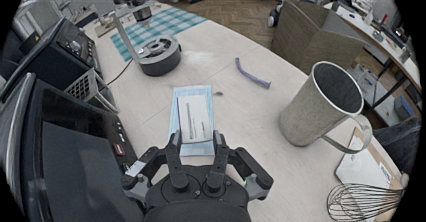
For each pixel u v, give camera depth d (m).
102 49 0.524
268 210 0.199
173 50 0.347
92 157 0.146
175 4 3.208
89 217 0.083
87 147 0.149
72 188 0.090
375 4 1.312
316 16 1.027
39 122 0.096
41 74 0.219
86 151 0.143
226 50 0.424
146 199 0.087
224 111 0.310
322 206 0.183
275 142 0.264
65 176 0.092
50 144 0.096
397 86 0.654
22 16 0.350
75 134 0.143
